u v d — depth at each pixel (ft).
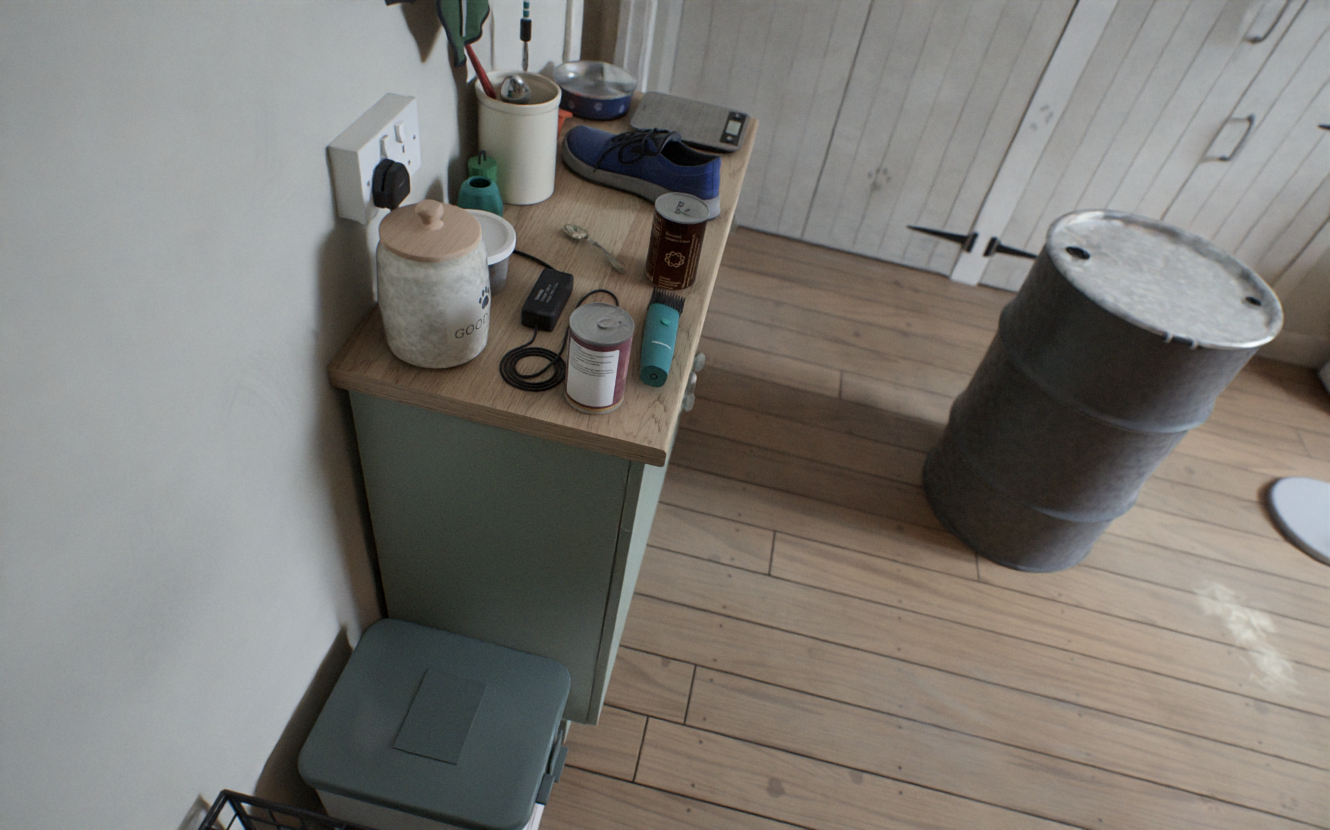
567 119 4.922
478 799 3.475
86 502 2.069
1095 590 6.616
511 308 3.579
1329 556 7.190
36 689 2.062
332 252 3.000
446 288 2.965
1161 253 5.799
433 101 3.553
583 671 4.436
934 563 6.562
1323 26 7.261
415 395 3.177
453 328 3.088
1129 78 7.814
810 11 7.948
